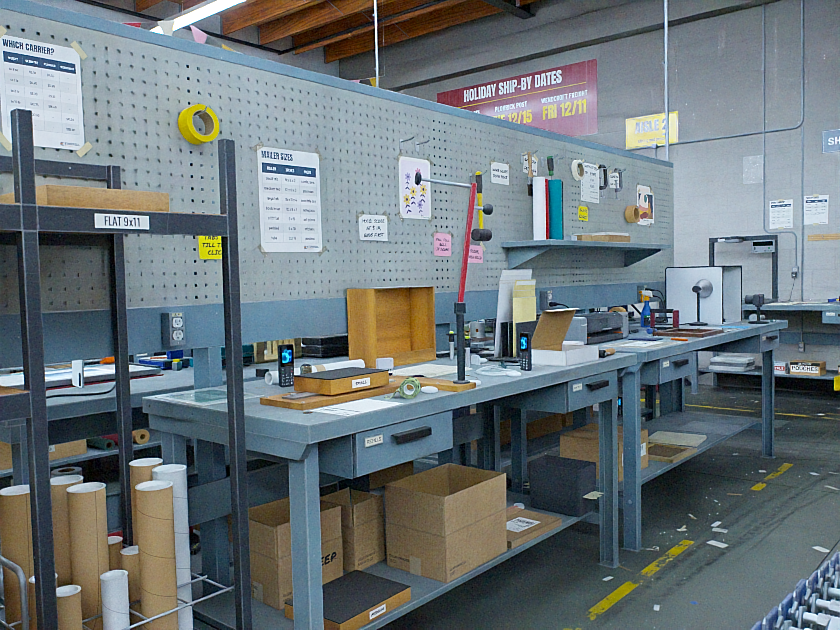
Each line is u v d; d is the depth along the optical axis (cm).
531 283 303.0
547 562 323.5
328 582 235.9
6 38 194.6
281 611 227.3
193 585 307.6
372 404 203.0
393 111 308.0
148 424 264.2
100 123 214.3
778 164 753.6
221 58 244.6
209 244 242.0
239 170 250.9
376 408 196.9
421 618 273.3
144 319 225.6
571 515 309.5
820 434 556.7
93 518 171.6
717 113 789.4
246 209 253.3
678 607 276.9
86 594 171.5
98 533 172.5
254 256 256.2
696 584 296.8
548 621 268.5
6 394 142.0
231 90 247.9
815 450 508.6
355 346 285.9
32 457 146.0
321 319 279.8
